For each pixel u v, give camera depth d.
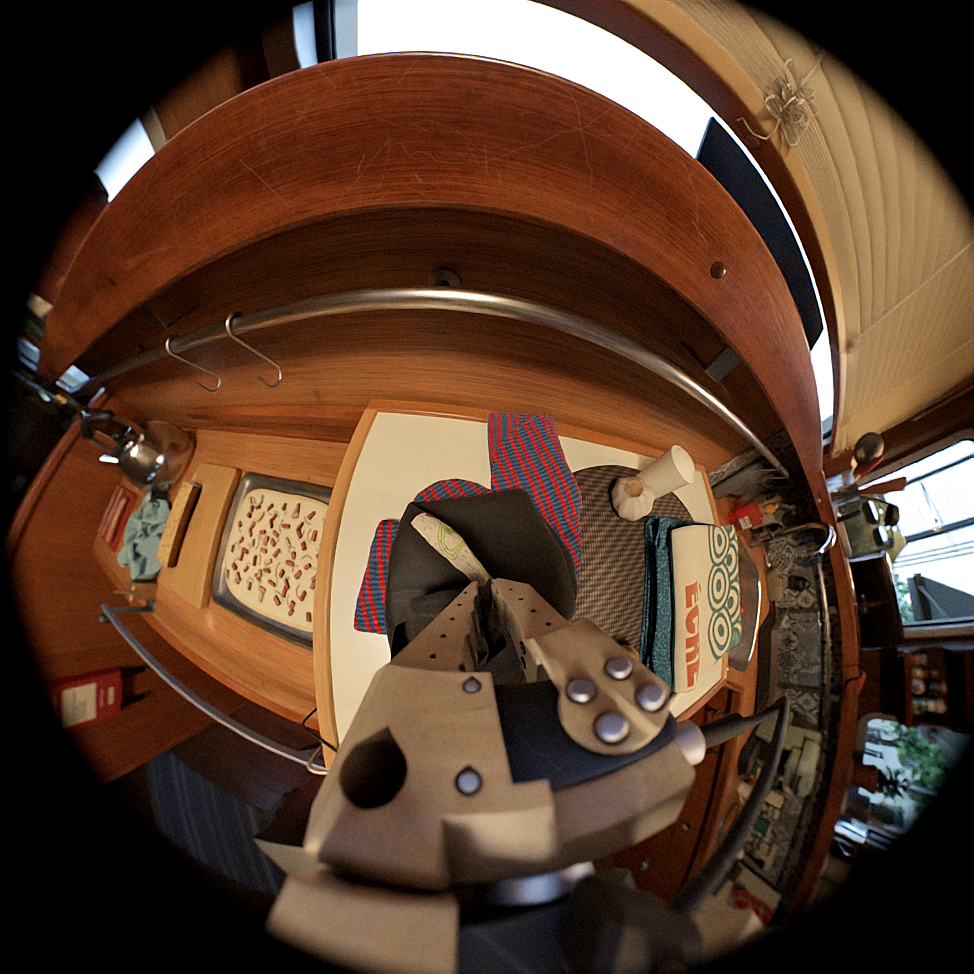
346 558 0.135
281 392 0.157
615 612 0.176
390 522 0.152
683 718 0.110
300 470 0.229
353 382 0.180
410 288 0.078
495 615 0.097
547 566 0.142
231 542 0.123
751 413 0.187
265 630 0.101
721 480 0.409
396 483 0.179
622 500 0.201
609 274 0.096
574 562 0.185
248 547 0.138
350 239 0.053
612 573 0.193
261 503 0.172
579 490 0.211
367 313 0.113
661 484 0.212
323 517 0.212
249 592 0.113
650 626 0.165
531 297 0.121
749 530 0.514
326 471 0.247
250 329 0.050
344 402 0.206
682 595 0.155
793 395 0.076
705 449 0.292
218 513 0.117
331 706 0.062
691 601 0.147
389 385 0.195
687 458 0.189
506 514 0.164
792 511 0.388
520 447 0.218
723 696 0.259
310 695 0.094
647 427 0.259
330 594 0.115
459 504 0.163
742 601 0.451
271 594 0.132
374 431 0.193
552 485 0.205
